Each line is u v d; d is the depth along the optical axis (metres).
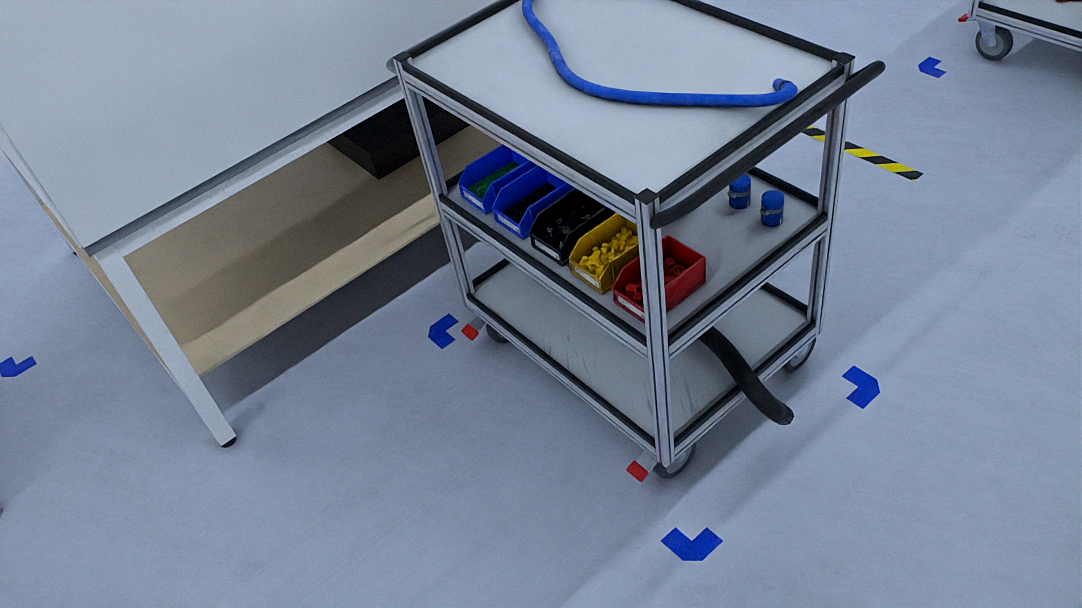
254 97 1.987
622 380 2.158
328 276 2.524
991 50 3.143
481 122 1.783
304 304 2.458
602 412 2.131
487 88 1.837
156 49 1.800
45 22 1.647
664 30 1.893
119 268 1.992
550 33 1.912
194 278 2.604
